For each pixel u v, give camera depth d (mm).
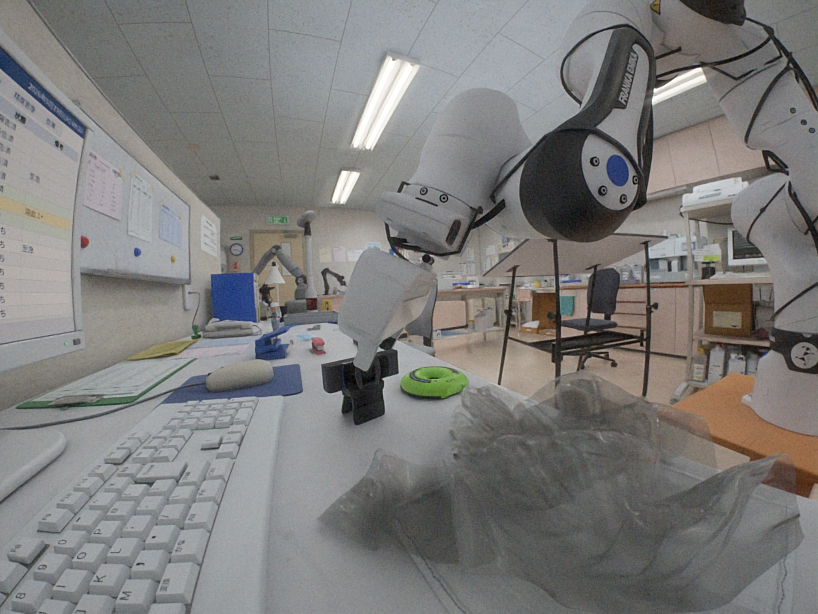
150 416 222
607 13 196
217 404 267
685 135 1939
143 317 676
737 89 199
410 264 200
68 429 191
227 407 258
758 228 252
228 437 198
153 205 717
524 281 4826
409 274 189
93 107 376
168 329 839
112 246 514
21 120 120
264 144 2335
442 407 306
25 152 135
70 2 480
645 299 2441
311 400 340
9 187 125
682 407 326
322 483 177
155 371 443
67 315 218
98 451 170
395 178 3505
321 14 1084
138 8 710
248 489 146
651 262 2524
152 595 60
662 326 2282
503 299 3470
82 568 55
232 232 3847
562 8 1030
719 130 1638
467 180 228
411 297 261
